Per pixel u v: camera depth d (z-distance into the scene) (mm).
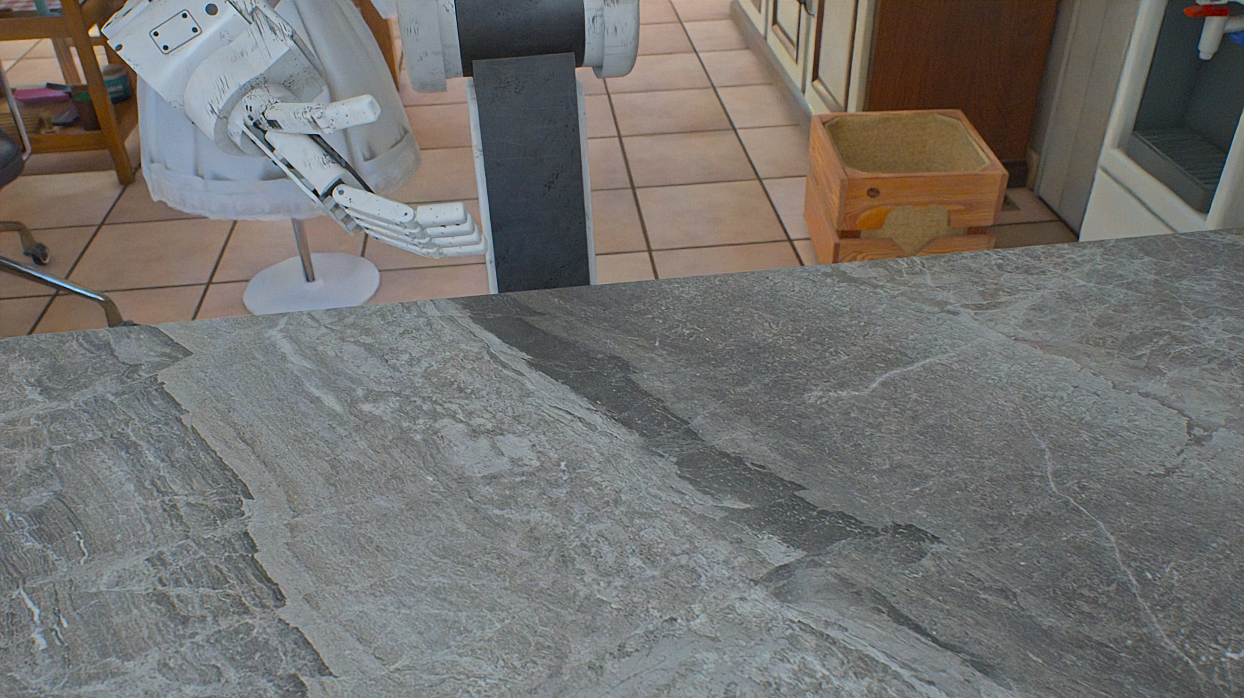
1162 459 667
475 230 680
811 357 767
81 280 2381
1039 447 679
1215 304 815
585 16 953
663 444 689
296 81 714
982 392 728
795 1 3033
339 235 2533
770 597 579
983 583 584
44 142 2709
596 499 647
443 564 605
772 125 3035
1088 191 2377
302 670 545
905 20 2411
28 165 2912
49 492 663
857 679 533
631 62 990
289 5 1853
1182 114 1593
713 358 769
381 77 2018
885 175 2099
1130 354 762
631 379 750
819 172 2308
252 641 561
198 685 538
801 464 670
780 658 545
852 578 589
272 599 585
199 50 695
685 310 824
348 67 1934
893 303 826
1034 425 697
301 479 668
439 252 706
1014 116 2581
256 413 726
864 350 773
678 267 2372
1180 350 765
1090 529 617
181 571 604
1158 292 831
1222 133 1513
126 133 2796
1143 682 528
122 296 2319
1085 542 608
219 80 678
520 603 579
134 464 684
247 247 2493
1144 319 800
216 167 1920
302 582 595
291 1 1854
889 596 578
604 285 858
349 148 1962
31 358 788
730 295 841
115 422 721
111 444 701
